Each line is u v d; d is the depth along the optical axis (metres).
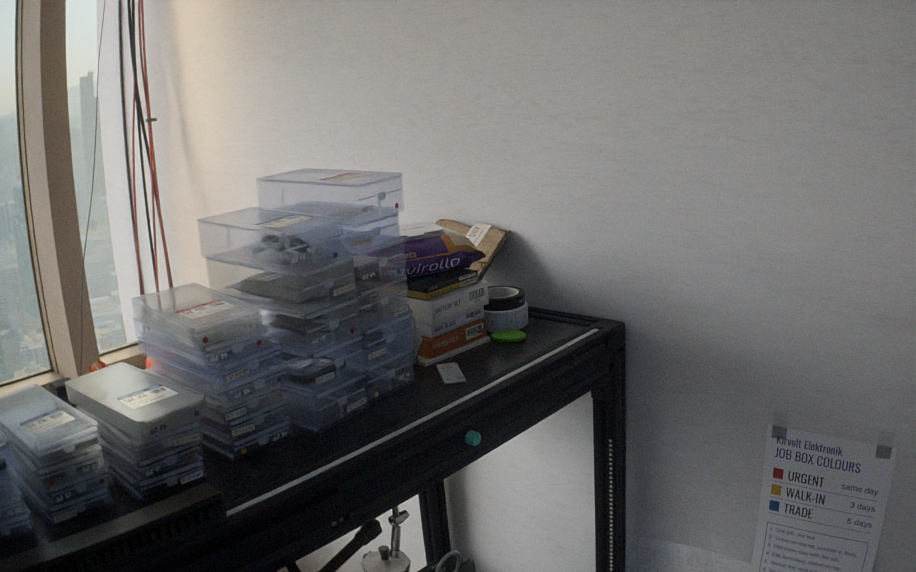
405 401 1.114
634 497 1.461
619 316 1.417
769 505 1.311
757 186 1.245
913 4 1.066
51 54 1.832
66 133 1.896
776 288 1.253
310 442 0.991
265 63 1.822
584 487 1.519
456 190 1.569
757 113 1.226
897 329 1.154
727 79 1.243
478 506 1.681
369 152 1.679
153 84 2.112
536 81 1.432
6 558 0.583
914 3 1.065
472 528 1.703
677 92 1.292
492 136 1.502
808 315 1.231
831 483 1.244
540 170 1.458
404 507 1.812
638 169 1.353
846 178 1.166
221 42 1.907
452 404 1.093
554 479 1.556
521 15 1.427
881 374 1.177
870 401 1.192
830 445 1.238
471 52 1.498
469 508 1.697
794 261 1.231
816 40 1.156
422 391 1.146
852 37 1.125
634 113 1.340
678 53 1.280
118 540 0.680
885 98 1.114
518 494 1.613
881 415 1.185
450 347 1.280
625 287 1.402
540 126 1.443
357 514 0.935
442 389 1.152
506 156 1.493
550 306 1.493
